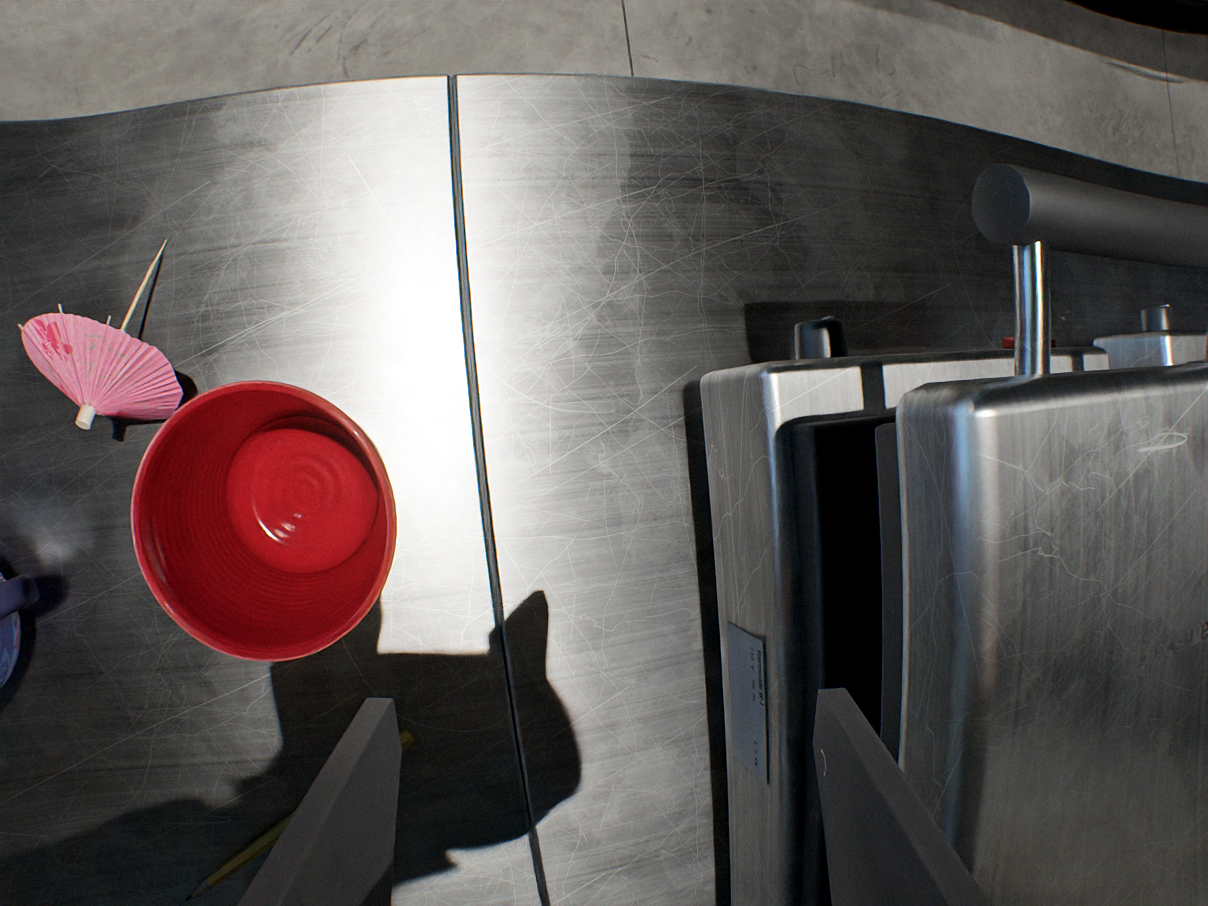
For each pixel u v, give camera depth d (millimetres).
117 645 264
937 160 384
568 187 319
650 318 333
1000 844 172
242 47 1043
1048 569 170
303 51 1078
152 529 185
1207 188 489
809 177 357
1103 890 192
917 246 379
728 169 343
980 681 166
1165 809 201
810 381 264
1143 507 185
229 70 1040
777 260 352
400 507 303
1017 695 168
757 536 278
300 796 291
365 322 296
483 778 316
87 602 260
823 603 251
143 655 268
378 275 296
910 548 187
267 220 281
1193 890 208
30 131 243
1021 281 180
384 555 196
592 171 322
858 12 1416
